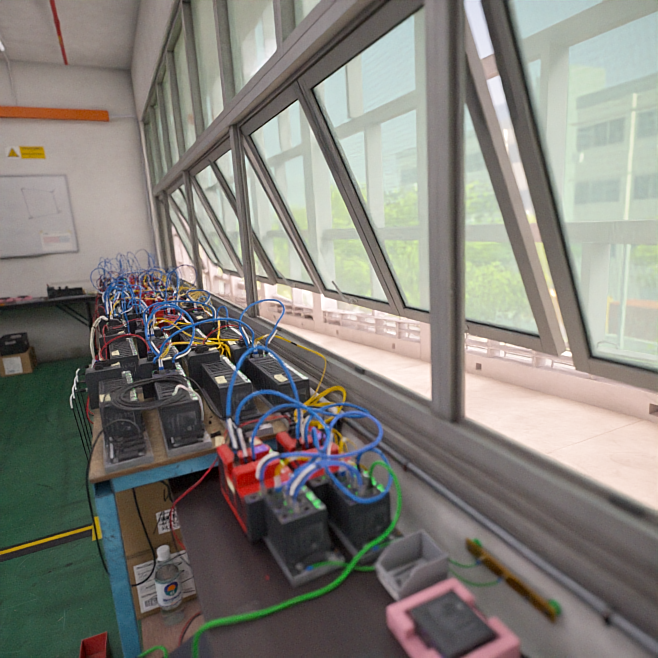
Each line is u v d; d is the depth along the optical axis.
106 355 1.908
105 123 5.300
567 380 2.260
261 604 0.806
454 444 0.922
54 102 5.066
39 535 2.188
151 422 1.357
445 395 0.951
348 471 1.019
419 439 1.006
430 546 0.856
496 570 0.783
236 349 1.594
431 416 0.980
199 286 3.568
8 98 4.893
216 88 7.690
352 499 0.924
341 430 1.336
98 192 5.383
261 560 0.914
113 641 1.584
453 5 0.803
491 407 2.249
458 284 0.900
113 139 5.359
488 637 0.672
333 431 1.202
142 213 5.615
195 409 1.211
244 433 1.124
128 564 1.285
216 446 1.177
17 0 3.678
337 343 4.291
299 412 1.075
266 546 0.954
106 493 1.083
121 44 4.619
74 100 5.140
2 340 4.851
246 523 0.955
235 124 2.079
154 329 2.025
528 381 2.481
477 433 0.903
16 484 2.671
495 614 0.831
